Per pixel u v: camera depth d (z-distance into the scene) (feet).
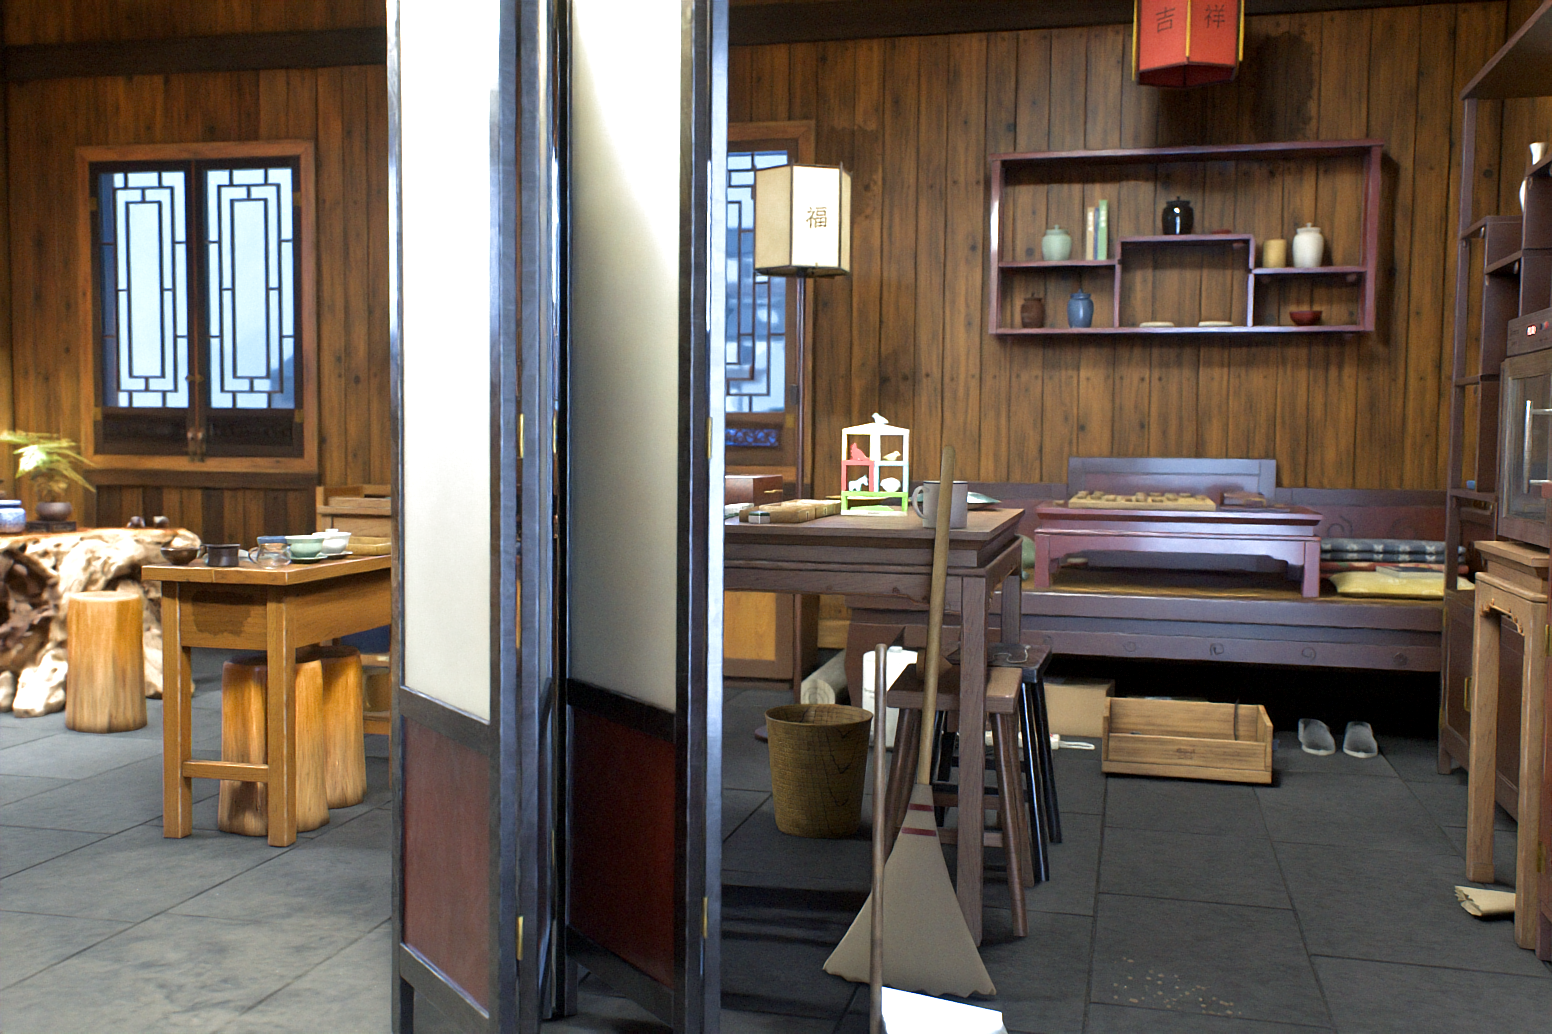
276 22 19.906
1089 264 16.978
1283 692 17.254
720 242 6.426
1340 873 10.309
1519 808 8.909
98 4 20.539
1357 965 8.528
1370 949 8.791
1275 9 16.783
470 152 6.387
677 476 6.517
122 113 20.543
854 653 15.031
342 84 19.736
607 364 7.113
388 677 13.247
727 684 17.437
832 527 8.778
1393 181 16.678
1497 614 10.027
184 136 20.333
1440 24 16.477
